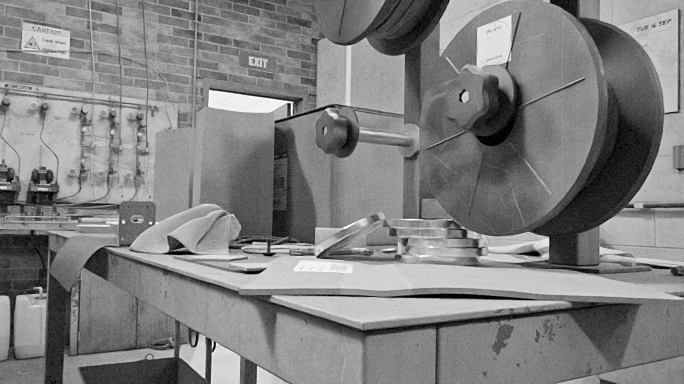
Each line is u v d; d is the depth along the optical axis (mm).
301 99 5124
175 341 2594
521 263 713
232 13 4759
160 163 1490
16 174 3849
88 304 3680
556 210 509
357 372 293
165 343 3852
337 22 841
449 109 568
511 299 376
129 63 4304
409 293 374
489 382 336
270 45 4942
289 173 1224
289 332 359
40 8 3988
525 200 535
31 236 3896
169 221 830
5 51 3868
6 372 3221
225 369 3366
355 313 308
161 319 3927
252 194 1194
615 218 2672
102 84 4197
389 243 1166
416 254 627
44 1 4003
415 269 513
